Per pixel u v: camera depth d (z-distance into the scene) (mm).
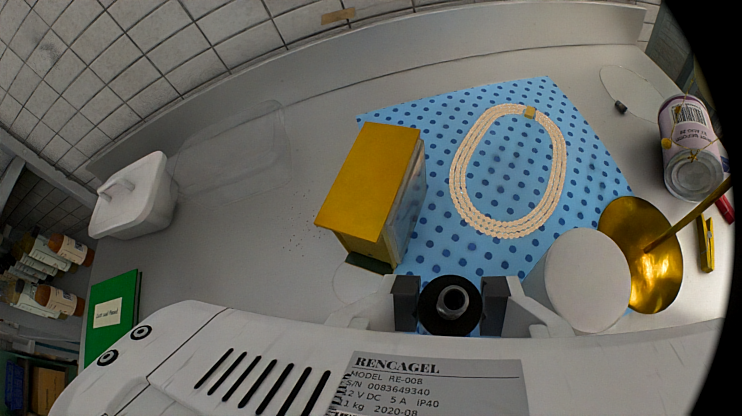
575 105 264
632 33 236
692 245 139
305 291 289
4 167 427
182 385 56
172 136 456
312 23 339
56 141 424
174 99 420
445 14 299
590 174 225
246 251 337
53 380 1309
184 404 53
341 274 284
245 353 66
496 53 347
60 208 621
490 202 259
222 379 58
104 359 64
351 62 373
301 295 289
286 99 425
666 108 158
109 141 466
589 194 219
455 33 325
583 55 289
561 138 250
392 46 350
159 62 352
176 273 363
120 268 418
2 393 980
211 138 475
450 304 85
